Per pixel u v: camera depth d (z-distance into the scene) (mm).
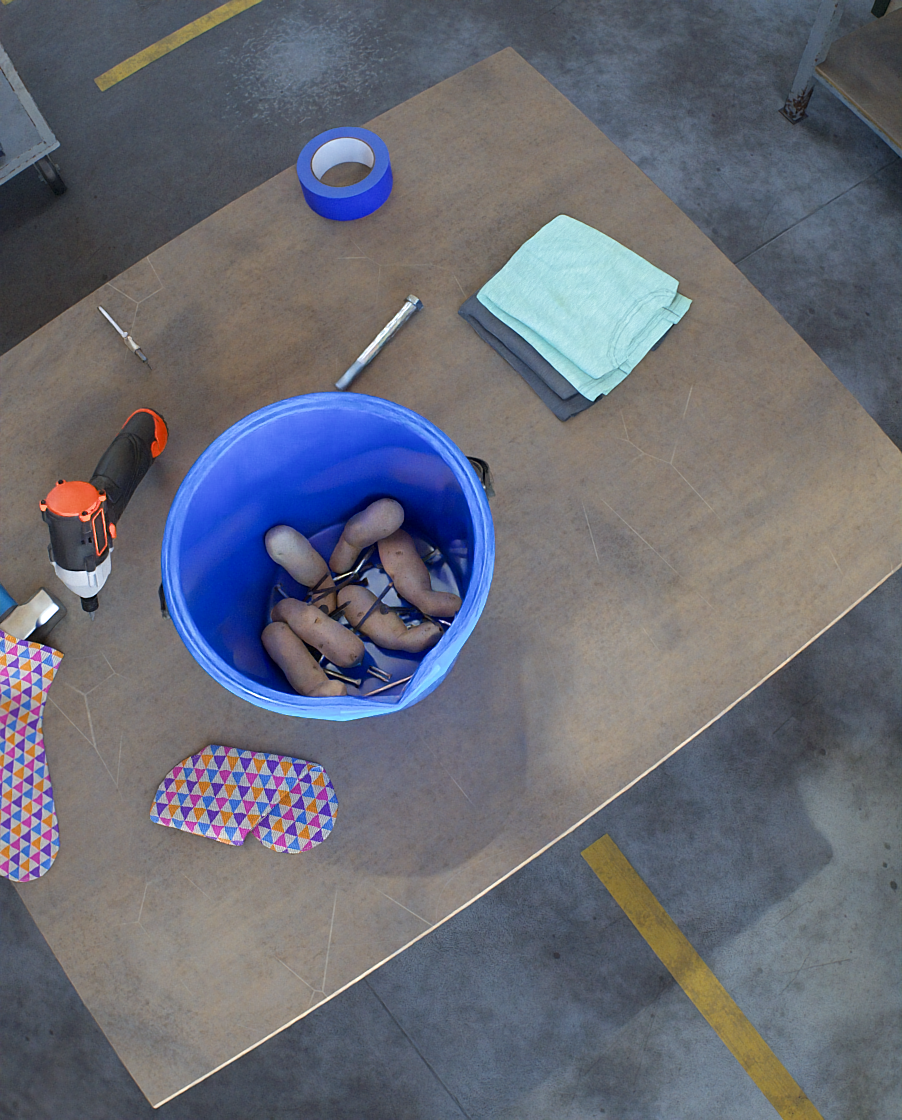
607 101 2158
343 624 1024
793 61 2188
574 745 987
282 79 2217
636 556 1040
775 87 2163
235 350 1129
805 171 2087
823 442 1069
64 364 1135
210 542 855
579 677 1006
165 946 941
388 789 981
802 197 2066
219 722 1006
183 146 2170
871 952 1615
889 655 1770
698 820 1702
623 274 1114
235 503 876
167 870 964
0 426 1116
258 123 2178
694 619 1018
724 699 993
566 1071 1583
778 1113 1539
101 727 1009
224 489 844
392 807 976
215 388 1116
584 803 970
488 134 1206
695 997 1610
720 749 1736
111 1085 1594
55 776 995
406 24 2254
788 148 2108
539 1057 1593
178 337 1138
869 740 1727
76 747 1003
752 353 1103
